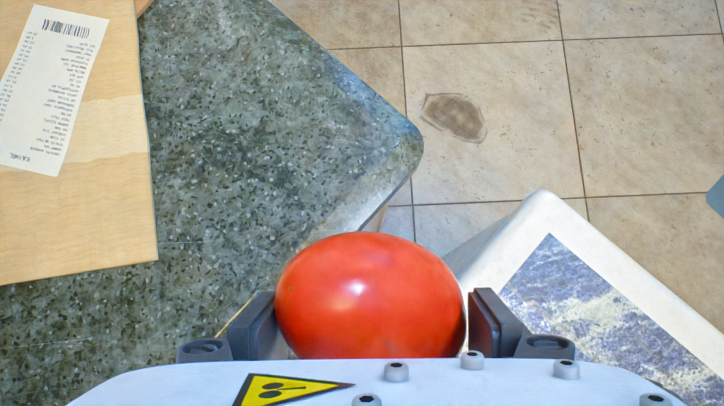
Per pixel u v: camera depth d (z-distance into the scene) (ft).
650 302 1.427
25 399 1.182
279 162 1.307
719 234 4.290
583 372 0.269
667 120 4.506
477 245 1.729
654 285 1.441
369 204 1.315
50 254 1.239
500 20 4.713
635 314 1.418
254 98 1.344
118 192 1.272
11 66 1.316
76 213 1.259
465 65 4.614
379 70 4.602
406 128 1.353
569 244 1.462
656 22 4.713
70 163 1.285
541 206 1.486
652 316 1.419
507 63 4.620
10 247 1.238
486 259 1.459
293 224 1.272
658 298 1.430
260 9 1.418
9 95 1.296
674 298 1.436
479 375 0.261
